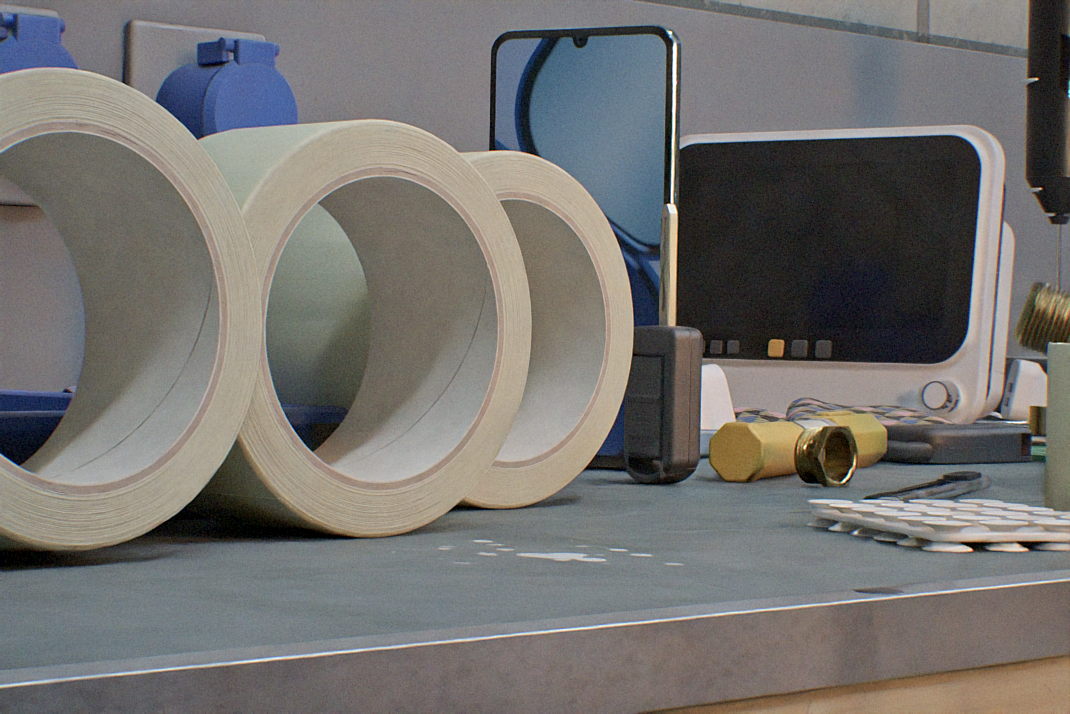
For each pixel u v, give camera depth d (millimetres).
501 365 667
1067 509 715
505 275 668
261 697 401
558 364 785
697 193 1425
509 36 982
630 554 606
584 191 768
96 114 559
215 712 394
